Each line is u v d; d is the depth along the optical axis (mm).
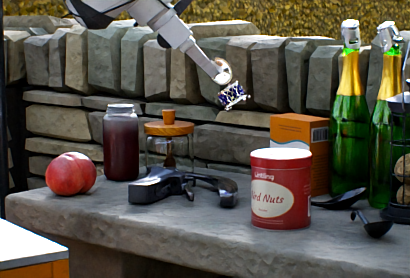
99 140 2572
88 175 2030
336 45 2257
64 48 2636
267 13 9430
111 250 1981
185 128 2175
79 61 2588
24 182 2820
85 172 2025
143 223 1828
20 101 2788
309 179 1775
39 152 2722
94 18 2017
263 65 2230
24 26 2892
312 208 1922
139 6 2116
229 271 1709
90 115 2579
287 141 2039
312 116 2050
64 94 2648
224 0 8875
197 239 1745
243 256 1686
